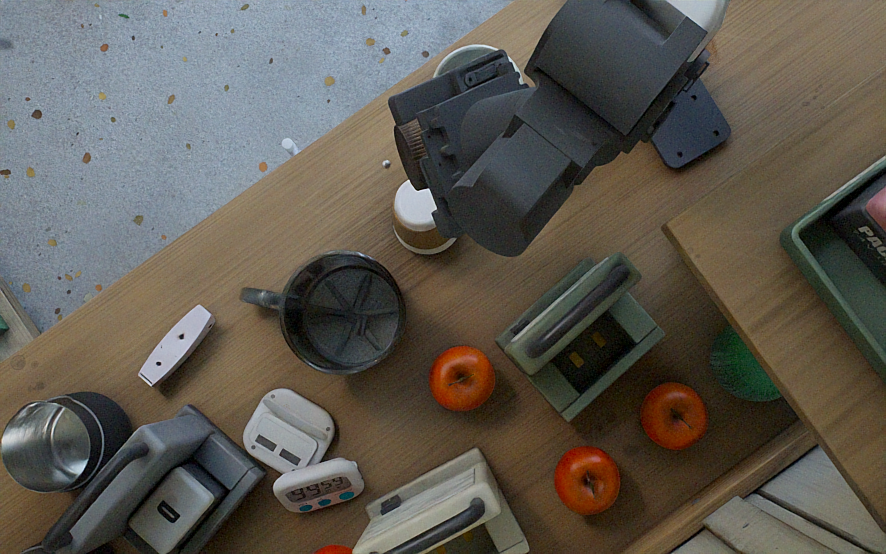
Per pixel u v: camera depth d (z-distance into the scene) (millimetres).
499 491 935
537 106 604
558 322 772
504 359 989
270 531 981
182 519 882
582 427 982
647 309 990
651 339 938
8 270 1910
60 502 987
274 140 1919
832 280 646
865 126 657
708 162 999
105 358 996
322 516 981
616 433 981
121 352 996
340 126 1009
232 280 1000
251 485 936
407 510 859
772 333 648
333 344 983
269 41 1933
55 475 960
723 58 1007
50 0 1947
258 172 1915
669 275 992
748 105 1003
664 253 994
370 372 990
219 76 1930
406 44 1928
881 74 659
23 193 1920
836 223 634
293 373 992
